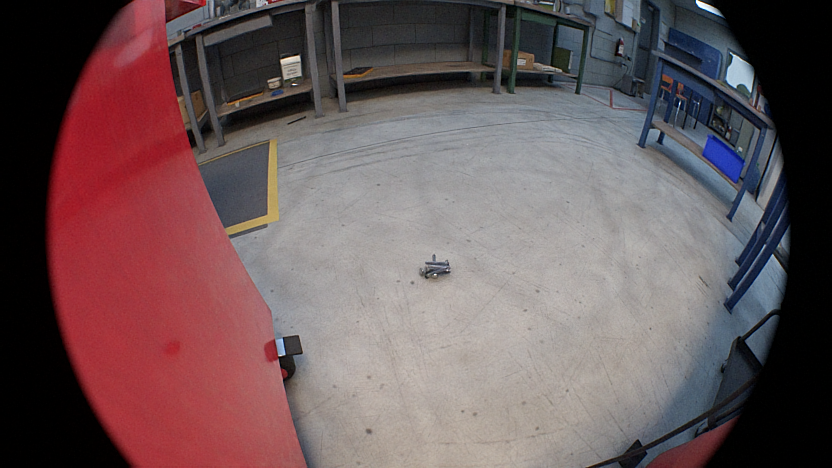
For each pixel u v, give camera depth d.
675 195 1.235
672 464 0.228
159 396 0.116
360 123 1.764
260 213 1.070
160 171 0.212
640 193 1.221
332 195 1.165
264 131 1.786
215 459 0.138
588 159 1.460
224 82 1.770
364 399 0.579
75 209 0.075
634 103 3.005
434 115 1.858
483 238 0.974
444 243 0.958
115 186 0.127
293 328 0.711
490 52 2.635
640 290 0.773
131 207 0.151
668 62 1.176
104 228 0.109
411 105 2.027
